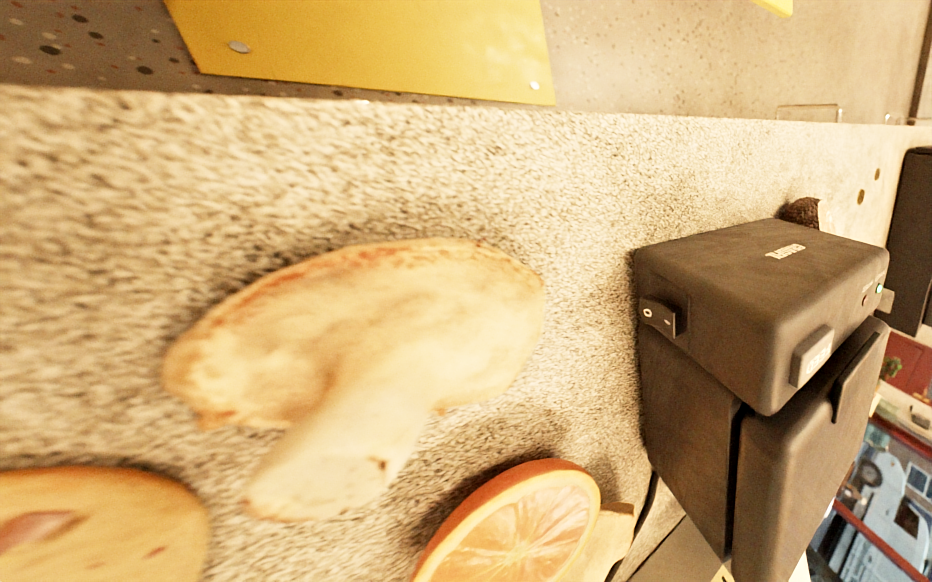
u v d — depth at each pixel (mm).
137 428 85
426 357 102
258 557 107
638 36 1032
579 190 157
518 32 791
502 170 131
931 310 648
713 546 185
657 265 166
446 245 108
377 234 109
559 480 153
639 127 173
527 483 143
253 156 88
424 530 144
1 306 69
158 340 84
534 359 162
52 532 76
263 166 89
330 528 119
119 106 73
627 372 211
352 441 76
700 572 275
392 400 87
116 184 75
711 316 137
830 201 391
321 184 98
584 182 158
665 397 189
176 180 80
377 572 134
